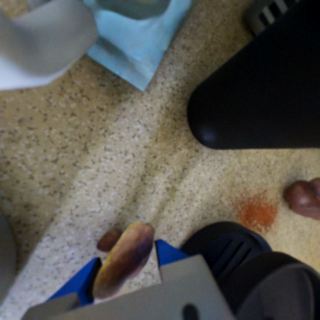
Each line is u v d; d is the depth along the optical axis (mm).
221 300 56
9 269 96
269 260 111
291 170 207
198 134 142
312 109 62
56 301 78
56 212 115
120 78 128
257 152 185
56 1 62
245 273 106
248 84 81
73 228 120
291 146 88
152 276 143
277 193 199
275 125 79
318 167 228
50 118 113
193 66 152
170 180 147
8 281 96
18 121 106
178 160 149
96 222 125
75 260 121
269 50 71
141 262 102
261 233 191
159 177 143
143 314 56
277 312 122
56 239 116
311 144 78
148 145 138
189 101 144
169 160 146
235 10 167
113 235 115
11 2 103
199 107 126
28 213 110
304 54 58
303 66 59
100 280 85
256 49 78
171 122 145
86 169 122
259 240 170
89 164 122
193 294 59
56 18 56
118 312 59
